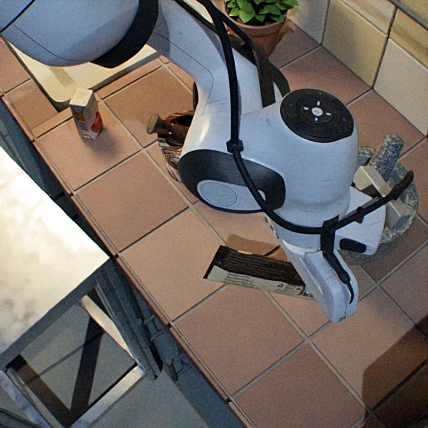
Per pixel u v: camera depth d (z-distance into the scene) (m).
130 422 1.678
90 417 1.552
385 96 1.133
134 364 1.768
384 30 1.019
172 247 0.990
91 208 1.028
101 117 1.127
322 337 0.911
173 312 0.934
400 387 0.871
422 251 0.982
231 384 0.876
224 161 0.555
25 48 0.464
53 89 1.150
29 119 1.129
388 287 0.951
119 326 1.245
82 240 0.988
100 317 1.698
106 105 1.146
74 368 1.759
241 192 0.569
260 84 0.602
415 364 0.885
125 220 1.016
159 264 0.975
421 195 1.036
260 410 0.856
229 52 0.459
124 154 1.084
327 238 0.612
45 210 1.017
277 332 0.916
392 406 0.853
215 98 0.600
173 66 1.190
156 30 0.562
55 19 0.437
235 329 0.920
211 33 0.588
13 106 1.151
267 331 0.917
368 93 1.159
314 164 0.533
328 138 0.518
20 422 1.162
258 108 0.592
